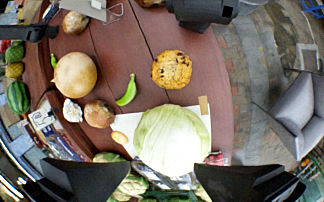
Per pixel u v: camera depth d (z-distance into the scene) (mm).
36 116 210
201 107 239
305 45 401
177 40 188
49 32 173
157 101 254
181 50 196
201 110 242
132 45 208
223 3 53
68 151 308
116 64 234
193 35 177
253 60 788
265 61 747
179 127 148
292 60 605
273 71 761
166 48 199
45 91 283
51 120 271
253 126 1076
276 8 351
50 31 174
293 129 366
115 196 444
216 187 50
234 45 781
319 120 285
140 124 185
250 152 1259
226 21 77
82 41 219
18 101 246
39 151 2394
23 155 1432
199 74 210
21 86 272
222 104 226
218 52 182
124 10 168
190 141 142
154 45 201
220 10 63
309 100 359
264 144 1148
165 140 144
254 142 1170
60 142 291
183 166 147
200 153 151
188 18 87
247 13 555
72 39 220
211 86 215
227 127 247
